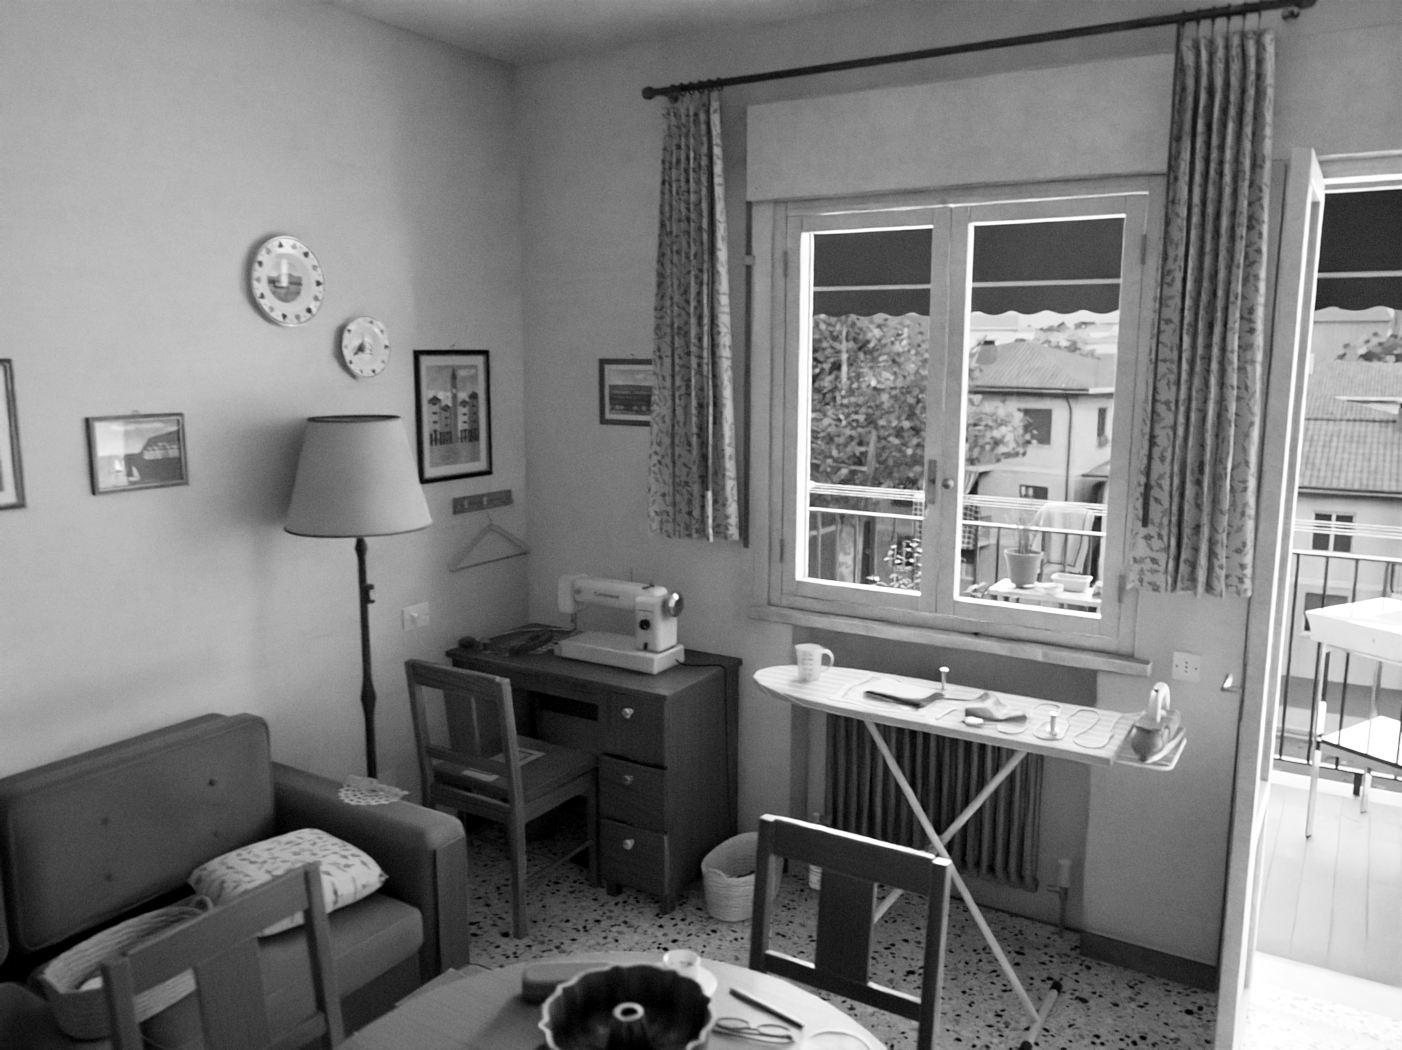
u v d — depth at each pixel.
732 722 3.801
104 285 2.785
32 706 2.723
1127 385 3.055
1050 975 3.224
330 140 3.334
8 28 2.544
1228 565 2.909
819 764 3.890
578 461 4.095
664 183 3.633
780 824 2.277
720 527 3.725
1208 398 2.819
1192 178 2.794
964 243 3.240
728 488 3.669
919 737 3.538
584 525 4.122
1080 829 3.428
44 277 2.659
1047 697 3.425
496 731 4.223
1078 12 2.979
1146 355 3.019
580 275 3.973
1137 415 3.052
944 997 3.113
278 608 3.320
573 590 3.799
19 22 2.563
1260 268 2.731
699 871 3.693
